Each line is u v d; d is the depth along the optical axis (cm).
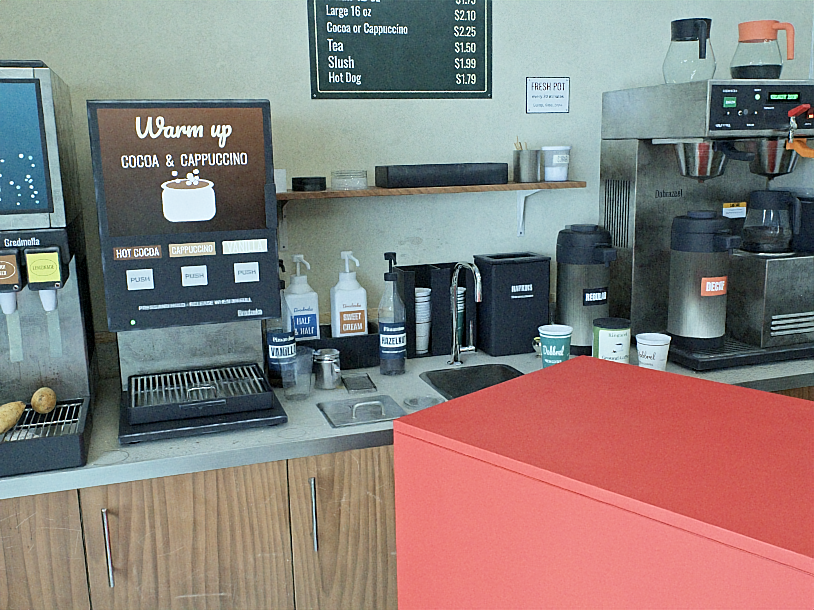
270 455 171.6
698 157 217.5
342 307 225.2
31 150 157.8
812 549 96.5
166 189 163.6
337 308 225.2
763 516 105.2
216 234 168.4
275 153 229.2
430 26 235.9
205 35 217.6
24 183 158.4
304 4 224.2
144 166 161.4
